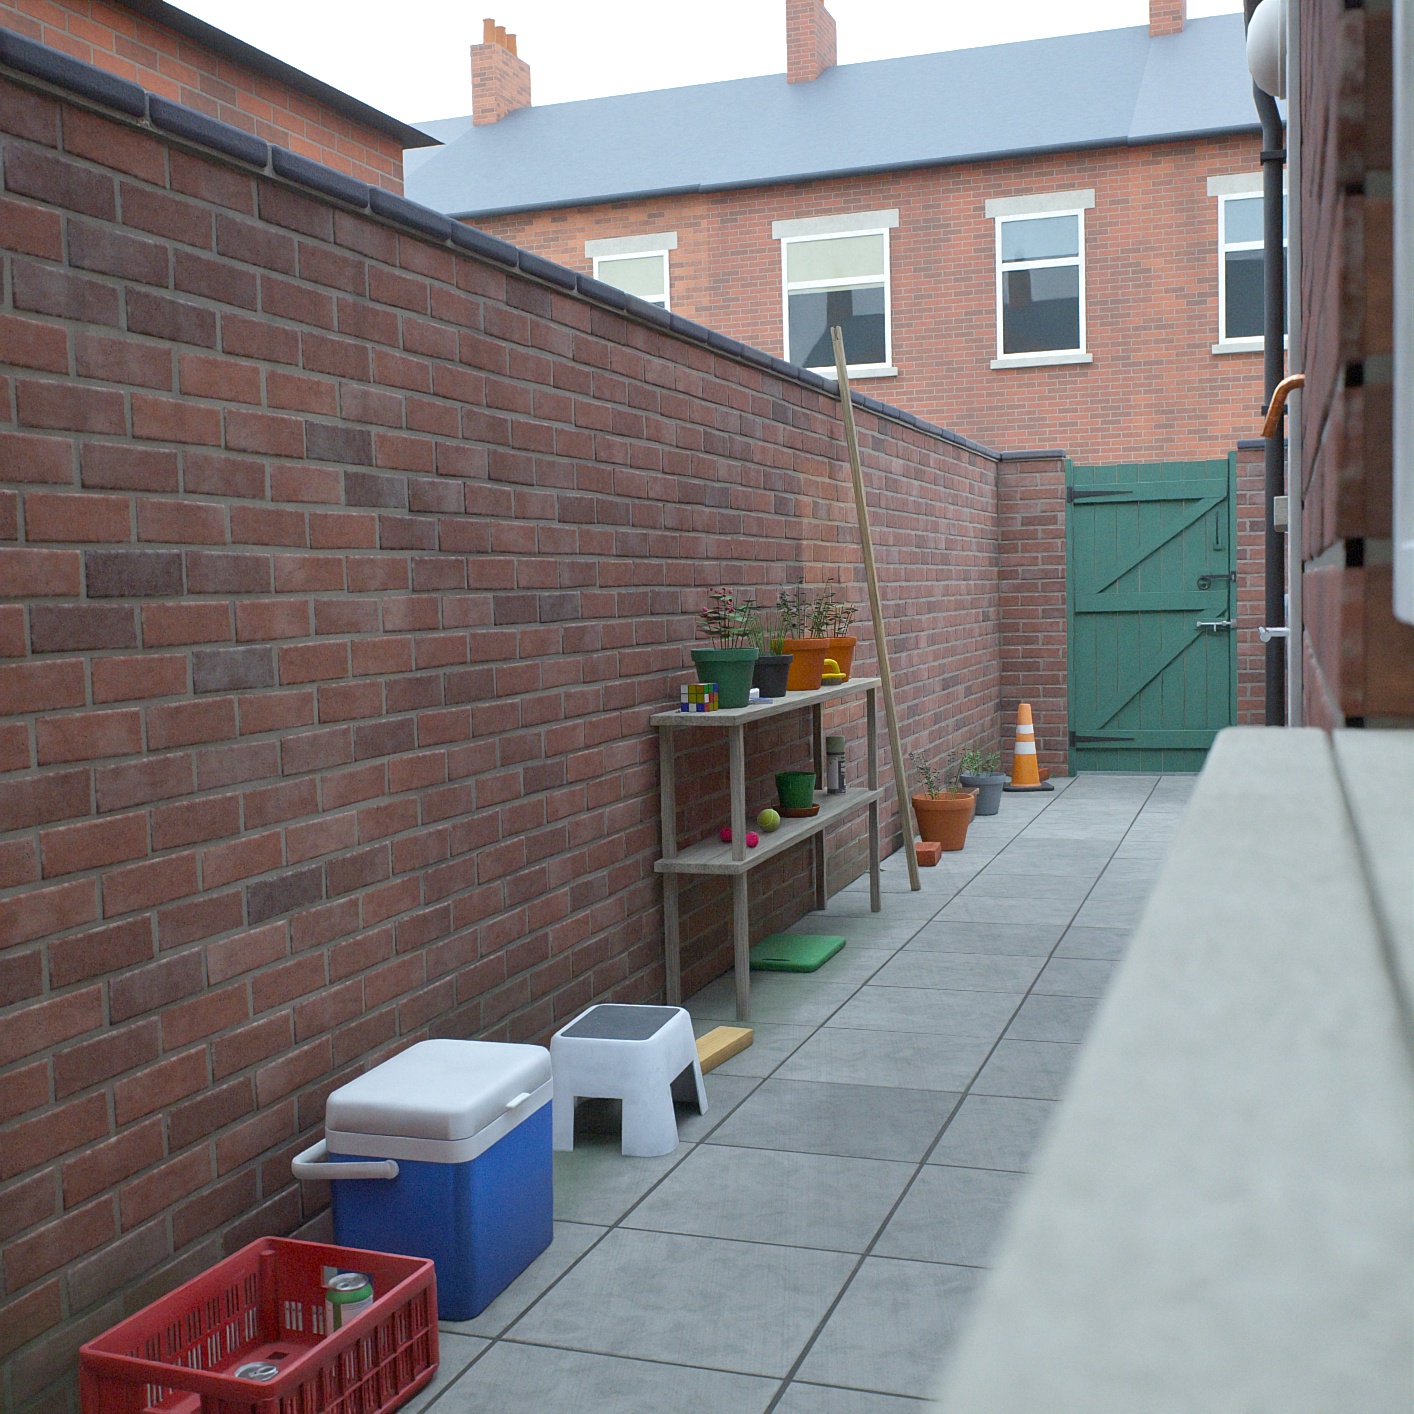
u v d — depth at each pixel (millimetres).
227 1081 2564
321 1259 2418
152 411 2390
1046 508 9310
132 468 2348
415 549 3119
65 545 2223
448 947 3239
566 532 3770
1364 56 676
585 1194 3068
